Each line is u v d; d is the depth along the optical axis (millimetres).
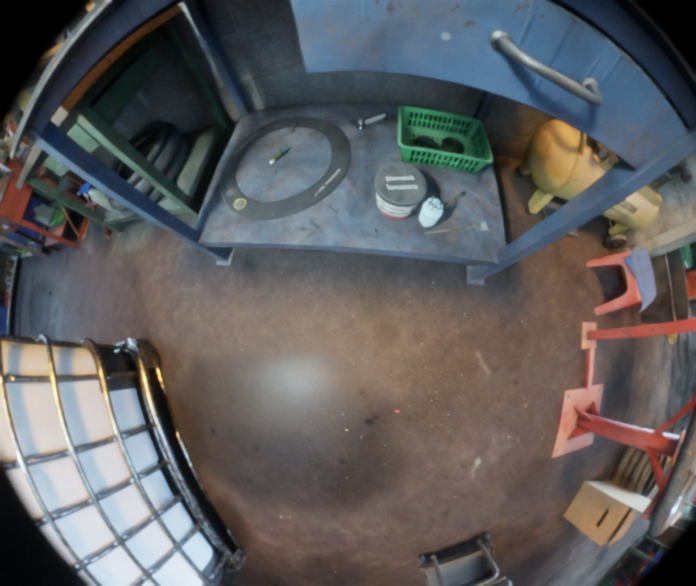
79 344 442
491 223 629
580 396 697
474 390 733
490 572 460
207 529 511
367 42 118
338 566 583
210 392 740
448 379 743
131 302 807
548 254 819
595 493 488
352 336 775
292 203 641
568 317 769
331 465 693
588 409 678
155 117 645
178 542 346
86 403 336
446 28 94
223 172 675
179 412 721
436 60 128
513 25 71
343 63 141
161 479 506
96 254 869
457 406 725
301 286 807
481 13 71
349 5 83
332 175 656
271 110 736
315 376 752
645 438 290
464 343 764
